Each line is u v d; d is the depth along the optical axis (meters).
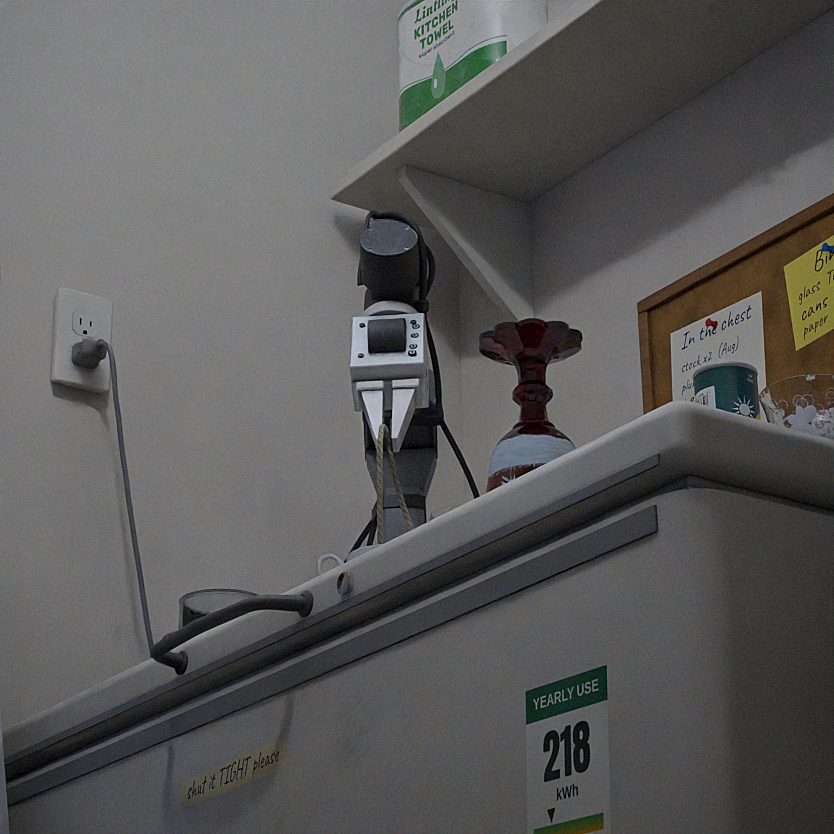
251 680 1.755
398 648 1.585
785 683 1.345
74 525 2.424
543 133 2.595
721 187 2.448
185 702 1.880
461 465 2.493
